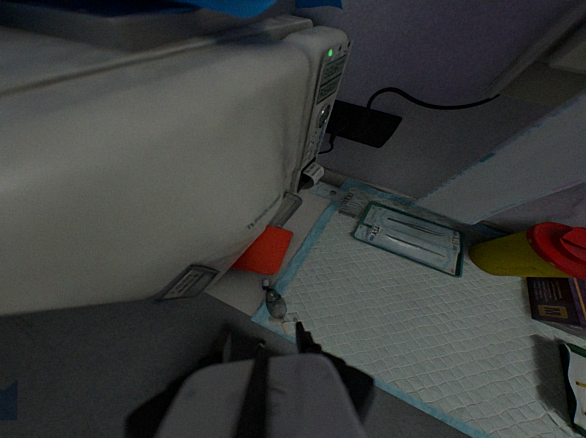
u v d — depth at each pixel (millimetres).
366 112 322
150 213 112
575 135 147
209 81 111
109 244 105
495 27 208
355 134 365
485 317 386
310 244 455
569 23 161
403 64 269
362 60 285
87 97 84
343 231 484
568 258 319
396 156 408
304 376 111
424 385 316
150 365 928
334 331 352
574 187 316
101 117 80
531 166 179
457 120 301
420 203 285
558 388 327
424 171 412
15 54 98
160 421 101
